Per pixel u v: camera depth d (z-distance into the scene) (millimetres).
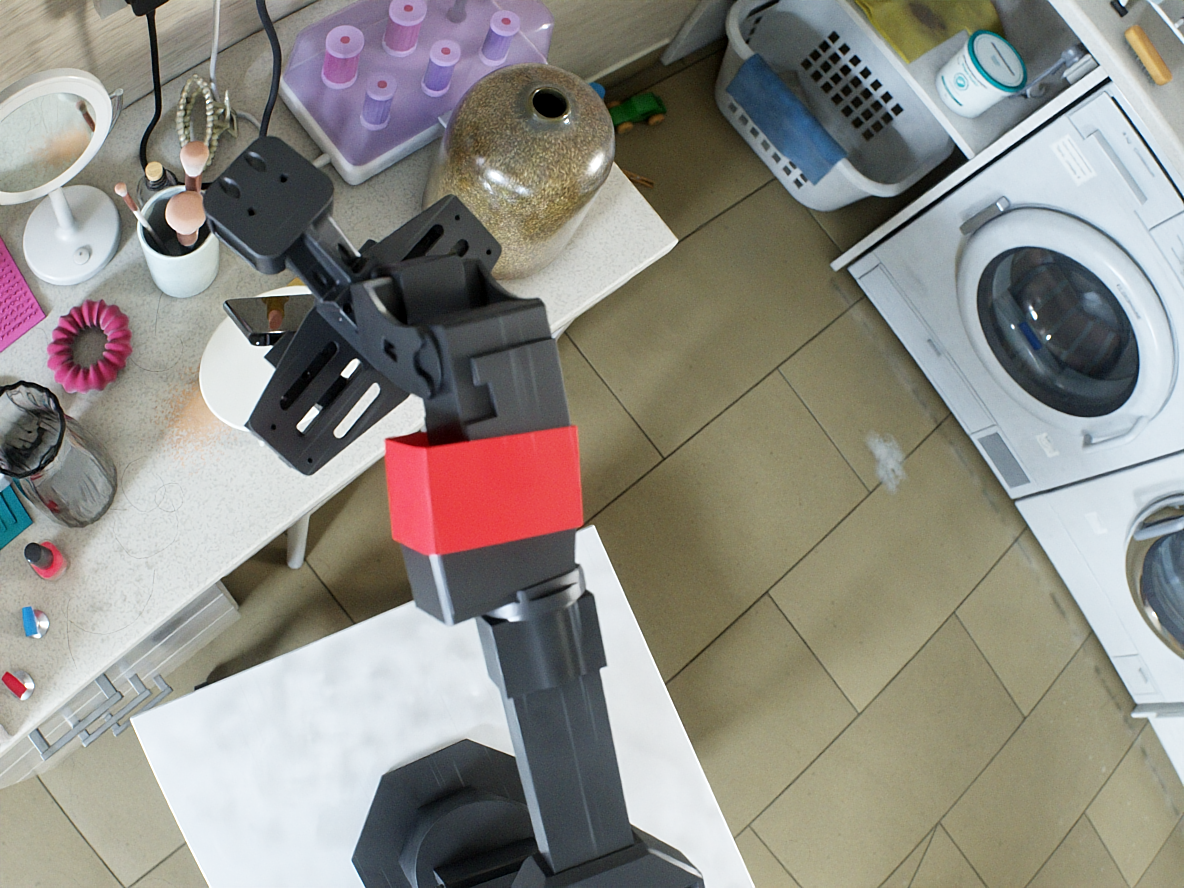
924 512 1975
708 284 1923
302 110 876
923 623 1928
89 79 626
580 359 1817
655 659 1754
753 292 1950
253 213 408
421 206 930
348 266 441
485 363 375
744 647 1807
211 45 880
